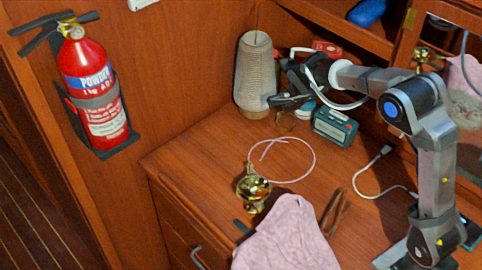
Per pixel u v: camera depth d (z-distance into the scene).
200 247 1.084
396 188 1.067
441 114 0.708
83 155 1.001
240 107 1.233
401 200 1.044
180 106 1.145
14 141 1.801
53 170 1.272
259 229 0.910
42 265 1.807
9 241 1.884
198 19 1.022
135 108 1.034
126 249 1.330
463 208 1.026
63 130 0.924
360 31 1.021
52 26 0.729
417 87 0.702
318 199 1.049
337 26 1.065
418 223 0.770
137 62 0.963
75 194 1.006
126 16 0.880
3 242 1.882
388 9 1.091
